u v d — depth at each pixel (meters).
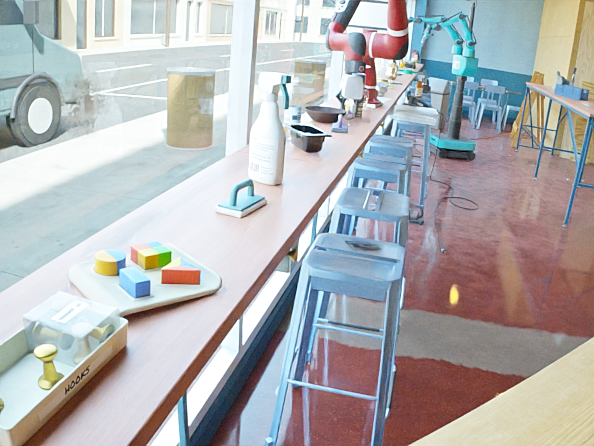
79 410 0.508
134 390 0.551
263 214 1.101
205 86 5.711
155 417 0.526
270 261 0.895
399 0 2.298
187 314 0.712
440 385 2.271
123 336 0.614
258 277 0.837
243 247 0.937
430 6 10.229
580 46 7.057
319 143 1.627
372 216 2.118
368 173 2.828
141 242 0.919
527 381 0.751
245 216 1.082
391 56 2.563
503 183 5.708
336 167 1.506
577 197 5.483
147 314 0.701
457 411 2.104
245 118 1.738
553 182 6.013
